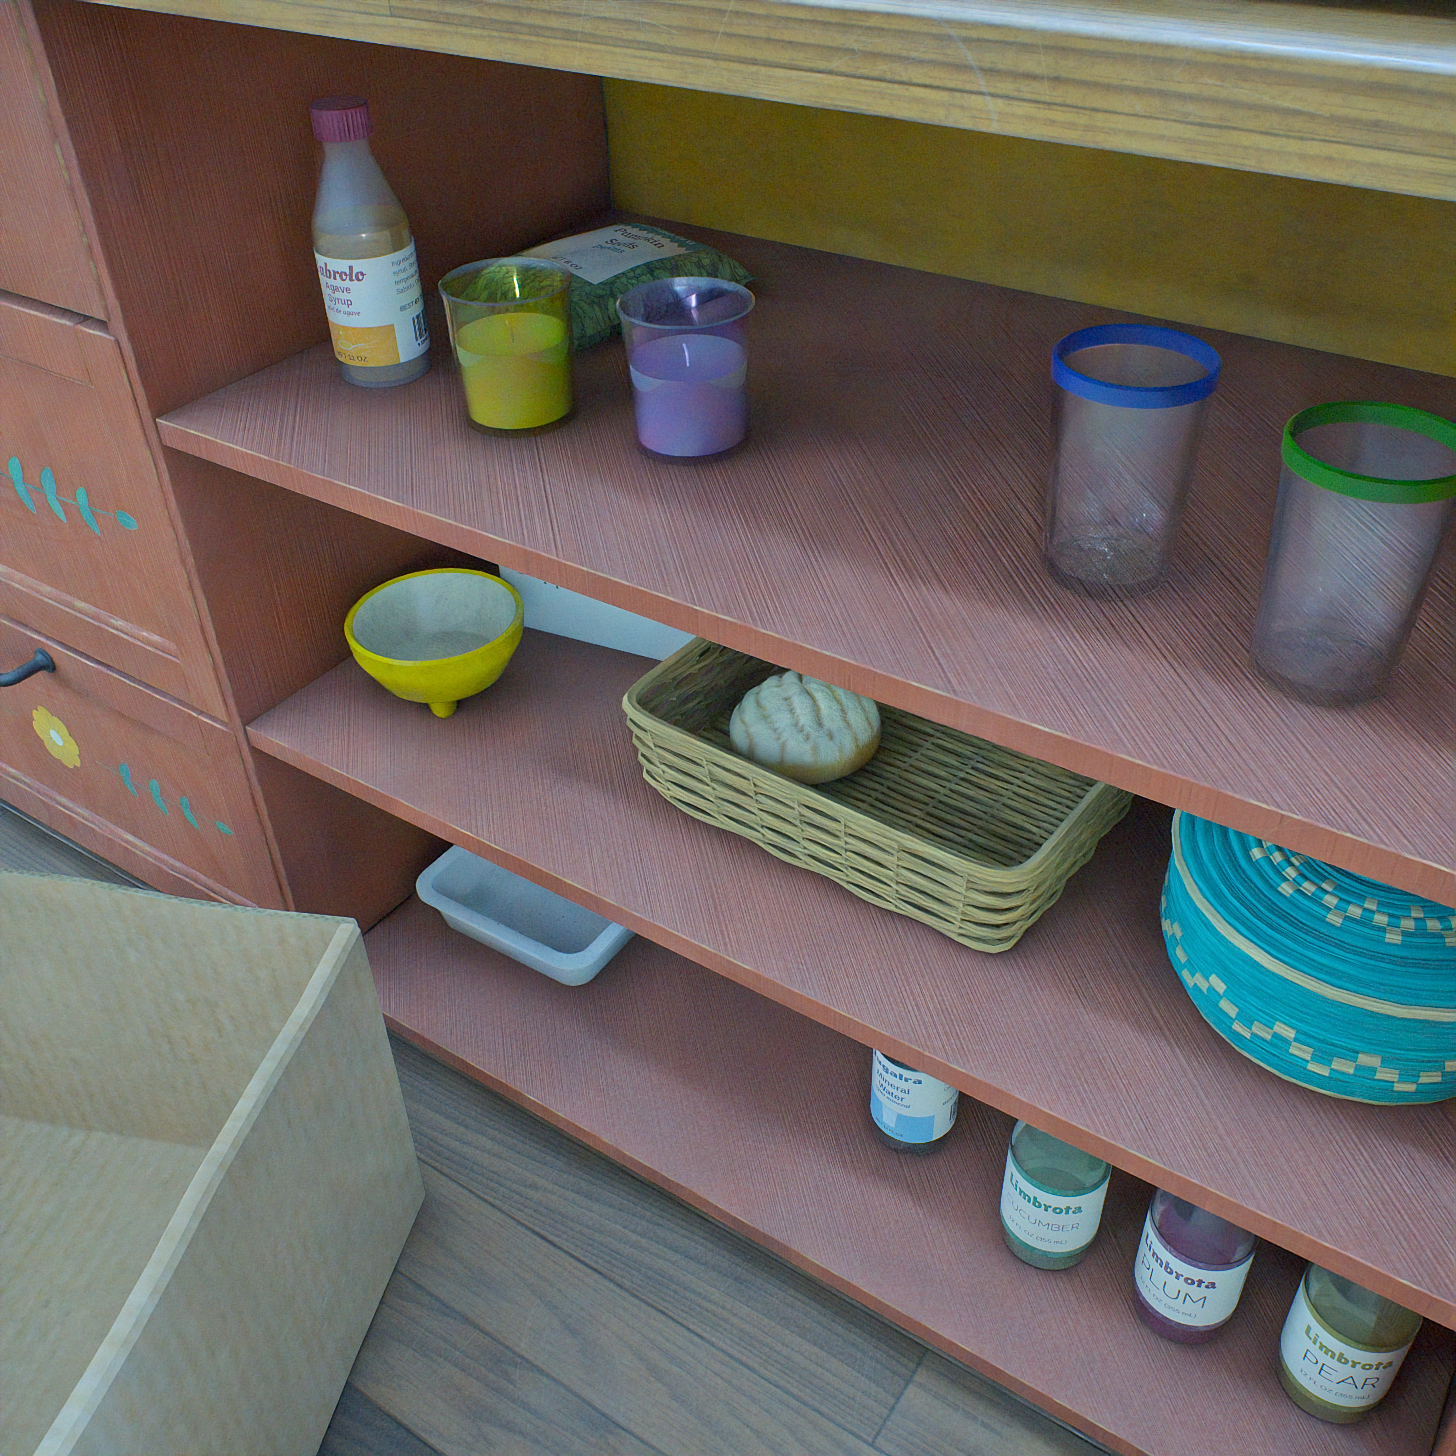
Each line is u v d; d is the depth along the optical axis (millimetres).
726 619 694
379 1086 1010
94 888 994
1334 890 723
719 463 821
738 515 772
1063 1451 966
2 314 921
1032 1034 791
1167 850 906
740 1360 1023
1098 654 660
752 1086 1091
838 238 1084
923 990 819
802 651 676
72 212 818
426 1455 975
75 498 1012
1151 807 939
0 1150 1173
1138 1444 869
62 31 764
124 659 1082
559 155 1116
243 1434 854
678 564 734
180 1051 1091
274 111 890
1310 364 908
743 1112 1072
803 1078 1096
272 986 1016
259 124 884
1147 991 814
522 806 957
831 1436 978
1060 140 459
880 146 1026
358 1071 971
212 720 1057
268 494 985
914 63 473
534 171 1099
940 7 463
